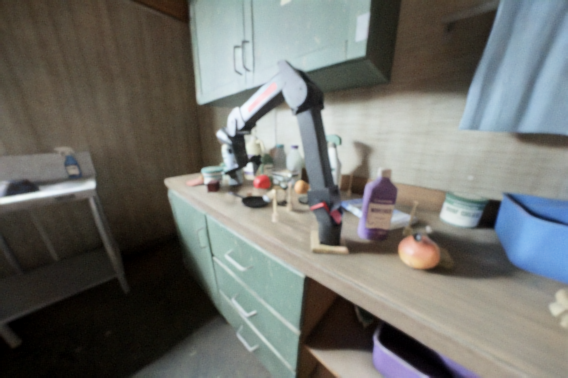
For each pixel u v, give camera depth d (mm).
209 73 1006
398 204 733
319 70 575
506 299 282
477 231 507
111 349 922
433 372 459
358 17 436
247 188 964
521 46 382
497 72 424
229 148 670
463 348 223
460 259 388
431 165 646
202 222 855
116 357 887
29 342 926
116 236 1606
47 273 1182
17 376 778
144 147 1619
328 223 407
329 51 513
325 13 496
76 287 1077
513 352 207
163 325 1070
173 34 1555
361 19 433
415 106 636
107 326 1044
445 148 605
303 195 850
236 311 852
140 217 1726
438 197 637
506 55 406
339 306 685
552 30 347
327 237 427
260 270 582
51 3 1027
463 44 508
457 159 588
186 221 1082
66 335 976
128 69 1394
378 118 736
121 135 1470
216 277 932
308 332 570
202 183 1070
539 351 205
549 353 202
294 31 579
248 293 696
